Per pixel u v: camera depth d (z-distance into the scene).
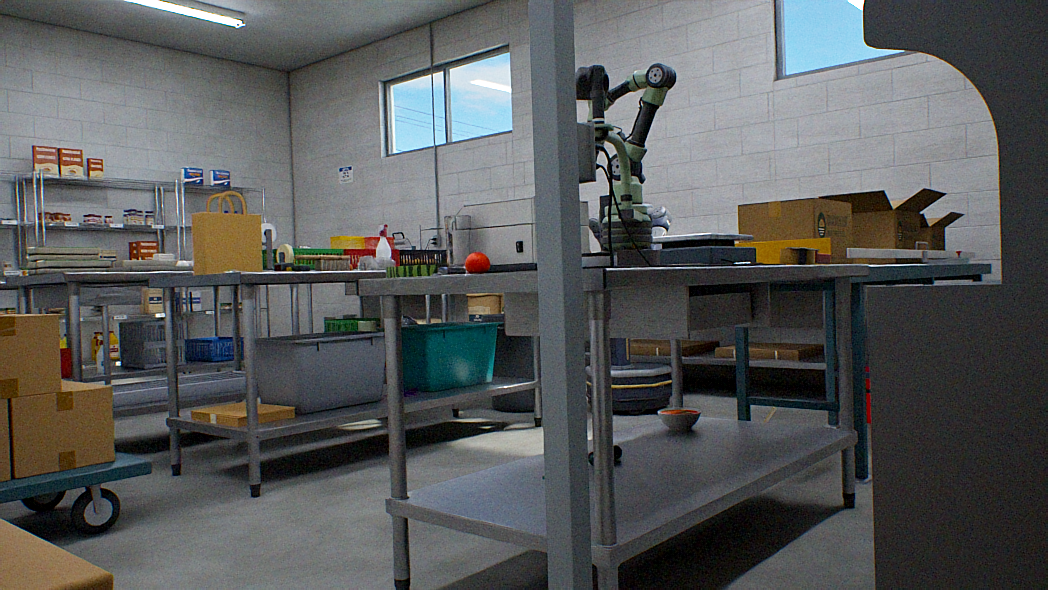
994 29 0.959
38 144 7.314
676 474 2.157
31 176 7.094
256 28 7.730
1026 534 0.952
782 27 5.576
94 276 3.629
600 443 1.584
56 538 2.613
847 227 3.243
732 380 5.819
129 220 7.704
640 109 2.192
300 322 9.323
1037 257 0.933
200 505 2.958
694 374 6.018
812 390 5.303
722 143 5.807
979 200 4.751
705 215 5.914
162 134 8.179
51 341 2.589
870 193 3.598
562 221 1.442
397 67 8.072
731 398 5.079
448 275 1.789
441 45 7.652
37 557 0.445
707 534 2.426
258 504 2.944
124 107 7.897
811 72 5.441
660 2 6.097
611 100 2.246
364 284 1.983
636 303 2.070
